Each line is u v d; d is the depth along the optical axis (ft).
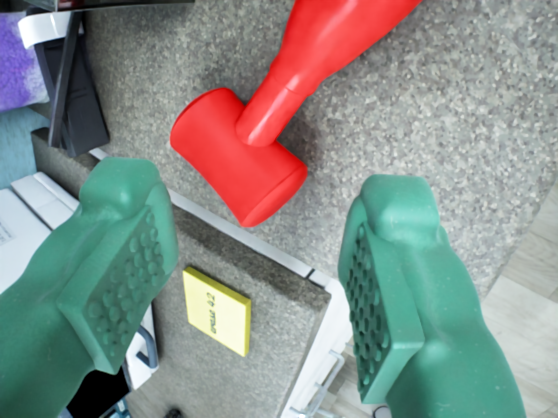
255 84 0.686
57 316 0.172
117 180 0.231
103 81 0.970
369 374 0.188
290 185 0.601
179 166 0.918
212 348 1.293
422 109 0.525
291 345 1.010
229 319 1.084
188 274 1.110
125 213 0.231
